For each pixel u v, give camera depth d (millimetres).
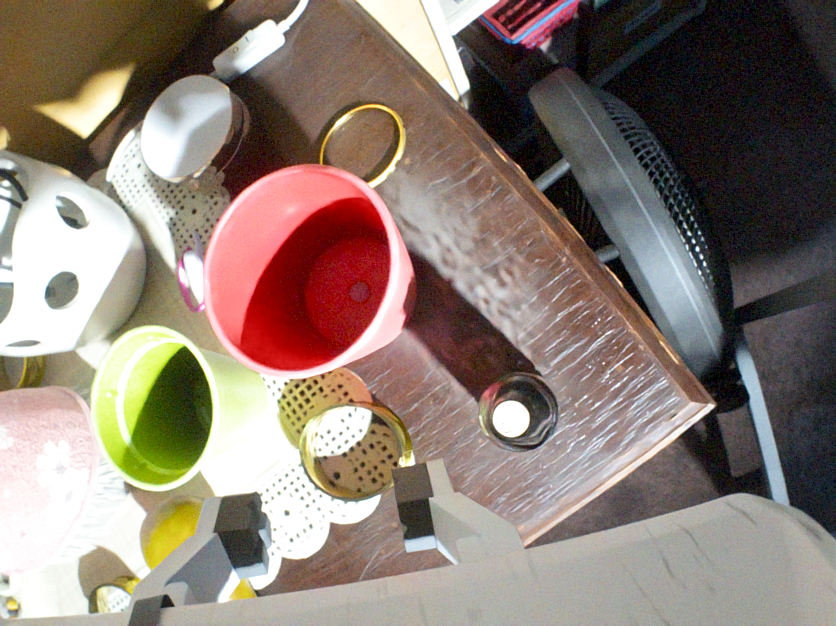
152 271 409
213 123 349
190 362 366
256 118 382
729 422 998
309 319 364
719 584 88
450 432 345
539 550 105
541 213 344
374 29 385
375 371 360
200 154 350
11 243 390
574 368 330
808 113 991
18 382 441
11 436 298
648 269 564
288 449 370
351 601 98
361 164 373
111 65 415
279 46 395
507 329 341
